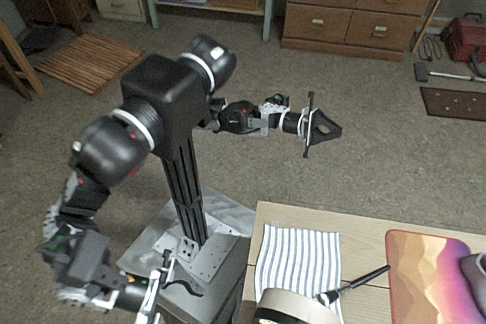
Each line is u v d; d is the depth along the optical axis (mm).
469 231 1791
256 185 1938
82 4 2703
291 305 534
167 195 1881
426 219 1829
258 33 2910
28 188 1883
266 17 2659
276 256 771
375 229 820
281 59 2687
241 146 2116
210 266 1153
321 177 1985
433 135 2218
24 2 2657
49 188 1887
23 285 1558
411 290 729
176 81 590
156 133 600
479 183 1987
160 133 607
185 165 796
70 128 2172
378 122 2279
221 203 1320
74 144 534
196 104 656
